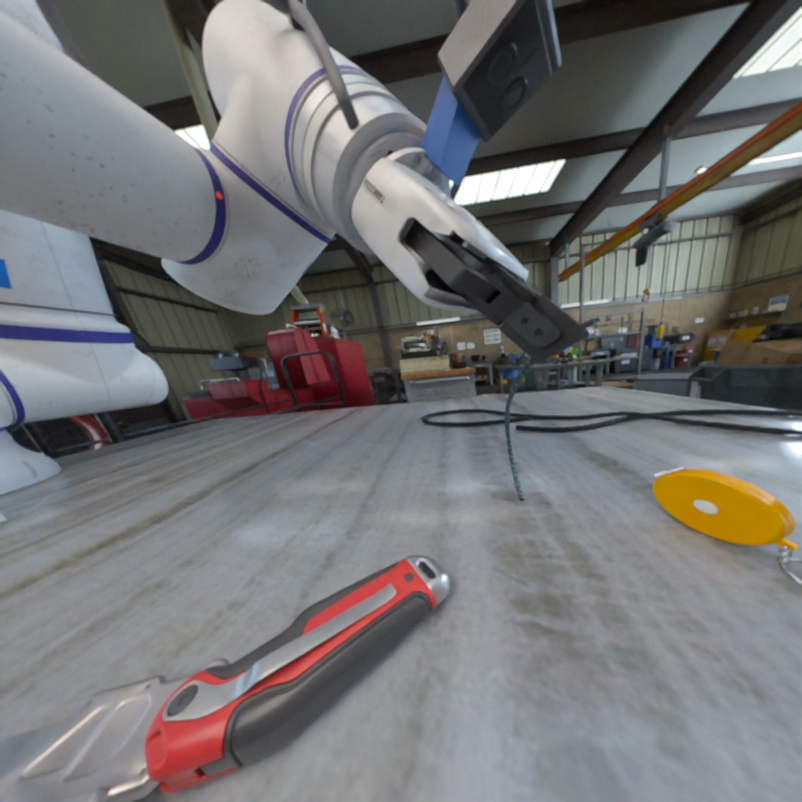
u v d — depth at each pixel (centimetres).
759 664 8.1
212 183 15.5
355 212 14.0
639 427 31.7
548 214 491.1
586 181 429.1
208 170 15.4
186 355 601.3
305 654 8.4
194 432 60.6
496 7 9.2
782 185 491.3
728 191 493.8
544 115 309.4
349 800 6.3
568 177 415.9
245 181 17.0
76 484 32.1
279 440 44.1
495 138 333.7
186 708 7.3
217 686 7.8
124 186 12.5
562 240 559.2
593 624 9.8
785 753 6.4
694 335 636.4
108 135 11.4
